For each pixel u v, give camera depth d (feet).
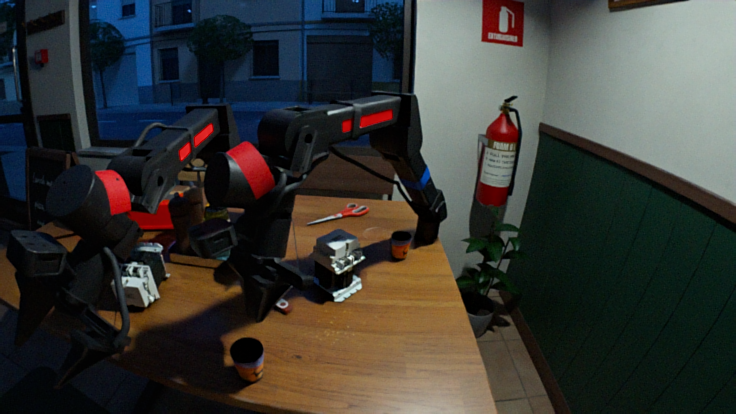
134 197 1.031
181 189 3.583
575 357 2.562
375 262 2.236
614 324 2.105
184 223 2.111
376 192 4.453
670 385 1.202
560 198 3.480
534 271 3.923
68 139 5.456
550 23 3.628
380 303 1.803
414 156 1.778
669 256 1.604
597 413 1.892
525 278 4.152
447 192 4.661
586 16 2.787
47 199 0.766
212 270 2.100
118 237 0.920
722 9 0.991
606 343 2.140
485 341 3.975
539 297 3.659
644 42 1.929
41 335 3.507
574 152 3.211
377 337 1.534
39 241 0.688
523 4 3.624
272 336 1.541
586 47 2.881
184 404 3.014
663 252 1.686
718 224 1.151
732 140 1.070
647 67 1.938
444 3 3.839
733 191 1.053
